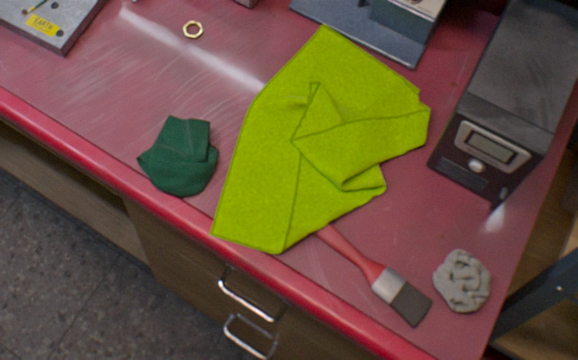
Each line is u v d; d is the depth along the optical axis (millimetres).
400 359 812
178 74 1015
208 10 1073
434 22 968
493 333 1155
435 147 880
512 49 836
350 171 907
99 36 1052
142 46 1041
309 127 961
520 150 777
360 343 830
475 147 822
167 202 915
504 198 850
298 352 1283
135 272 1695
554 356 1172
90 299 1664
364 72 1009
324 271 865
